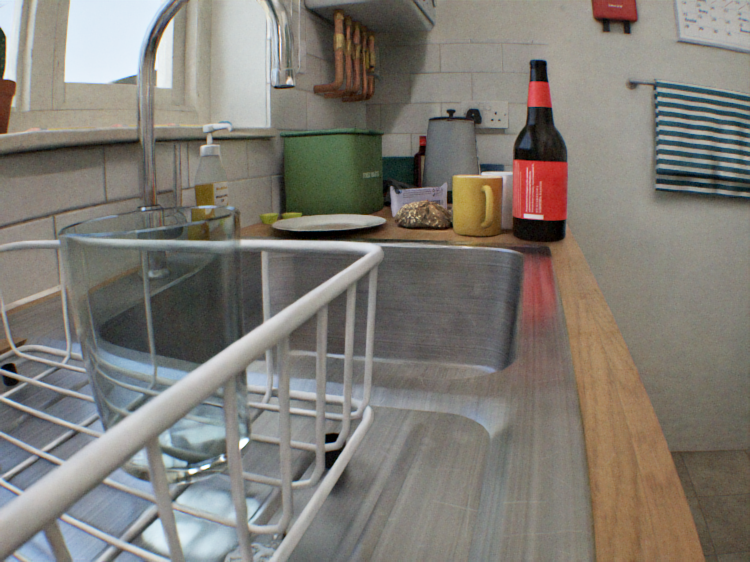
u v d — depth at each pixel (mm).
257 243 256
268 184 1086
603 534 170
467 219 815
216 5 1026
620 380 302
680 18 1324
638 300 1616
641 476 203
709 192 1415
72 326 411
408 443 249
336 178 1021
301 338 820
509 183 873
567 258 659
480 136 1618
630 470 209
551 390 290
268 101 1056
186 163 800
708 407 1624
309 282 800
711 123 1326
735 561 1069
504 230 887
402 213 927
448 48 1568
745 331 1524
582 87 1497
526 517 184
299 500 209
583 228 1612
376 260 215
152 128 570
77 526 152
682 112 1354
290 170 1045
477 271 731
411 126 1667
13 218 472
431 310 758
